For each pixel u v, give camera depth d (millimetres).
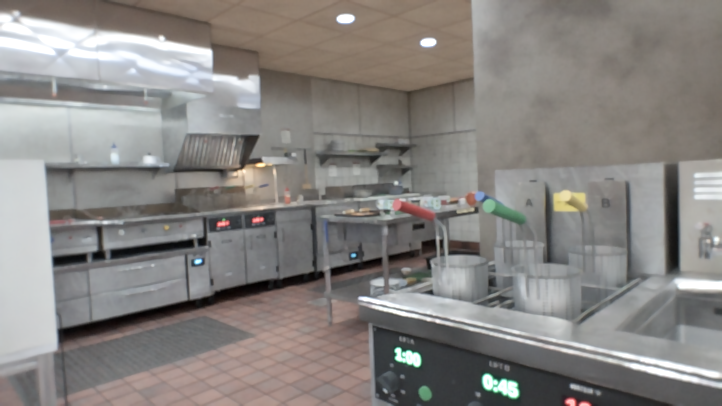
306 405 2480
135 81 3704
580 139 1519
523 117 1651
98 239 3834
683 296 1131
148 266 4030
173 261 4228
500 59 1699
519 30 1641
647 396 663
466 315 920
